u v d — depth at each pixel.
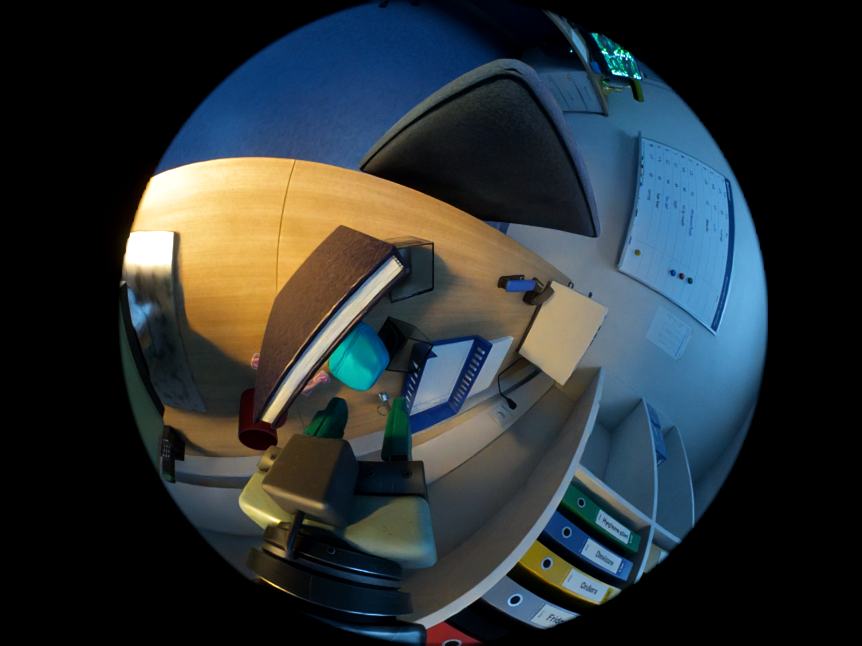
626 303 0.790
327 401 0.366
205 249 0.106
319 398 0.348
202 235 0.094
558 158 0.145
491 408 0.767
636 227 0.663
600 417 0.865
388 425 0.118
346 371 0.302
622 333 0.815
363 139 0.611
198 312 0.124
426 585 0.102
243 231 0.142
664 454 0.263
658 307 0.624
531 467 0.554
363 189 0.224
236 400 0.210
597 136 0.654
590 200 0.203
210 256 0.117
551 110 0.082
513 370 1.096
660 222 0.523
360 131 0.576
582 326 0.662
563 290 0.721
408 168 0.281
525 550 0.122
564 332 0.725
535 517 0.187
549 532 0.151
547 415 0.862
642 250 0.662
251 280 0.179
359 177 0.210
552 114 0.086
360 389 0.302
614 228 0.788
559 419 0.846
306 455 0.051
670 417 0.481
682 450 0.247
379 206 0.253
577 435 0.419
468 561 0.154
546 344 0.791
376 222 0.264
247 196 0.123
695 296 0.403
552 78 0.429
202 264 0.110
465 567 0.134
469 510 0.379
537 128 0.111
